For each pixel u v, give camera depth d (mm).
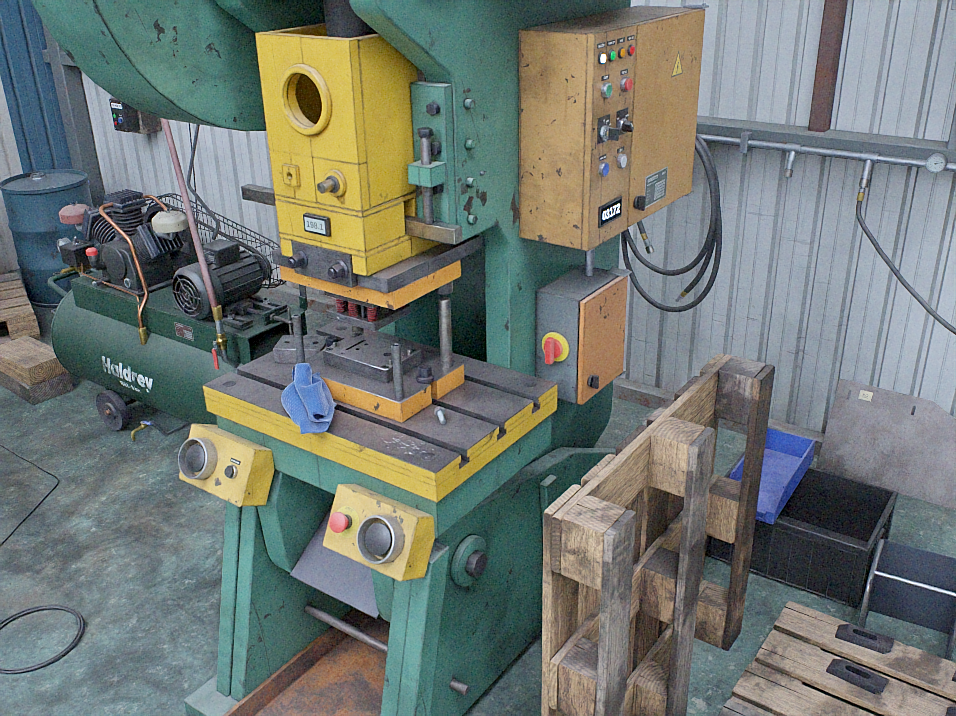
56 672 2375
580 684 1736
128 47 1585
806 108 2877
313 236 1769
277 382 2028
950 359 2902
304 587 2289
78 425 3518
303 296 3187
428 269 1808
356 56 1568
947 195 2737
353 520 1792
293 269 1875
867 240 2916
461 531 1956
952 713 2026
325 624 2394
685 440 1832
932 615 2430
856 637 2232
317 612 2289
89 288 3337
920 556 2385
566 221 1877
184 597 2624
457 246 1868
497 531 2086
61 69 4870
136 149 4930
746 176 3085
